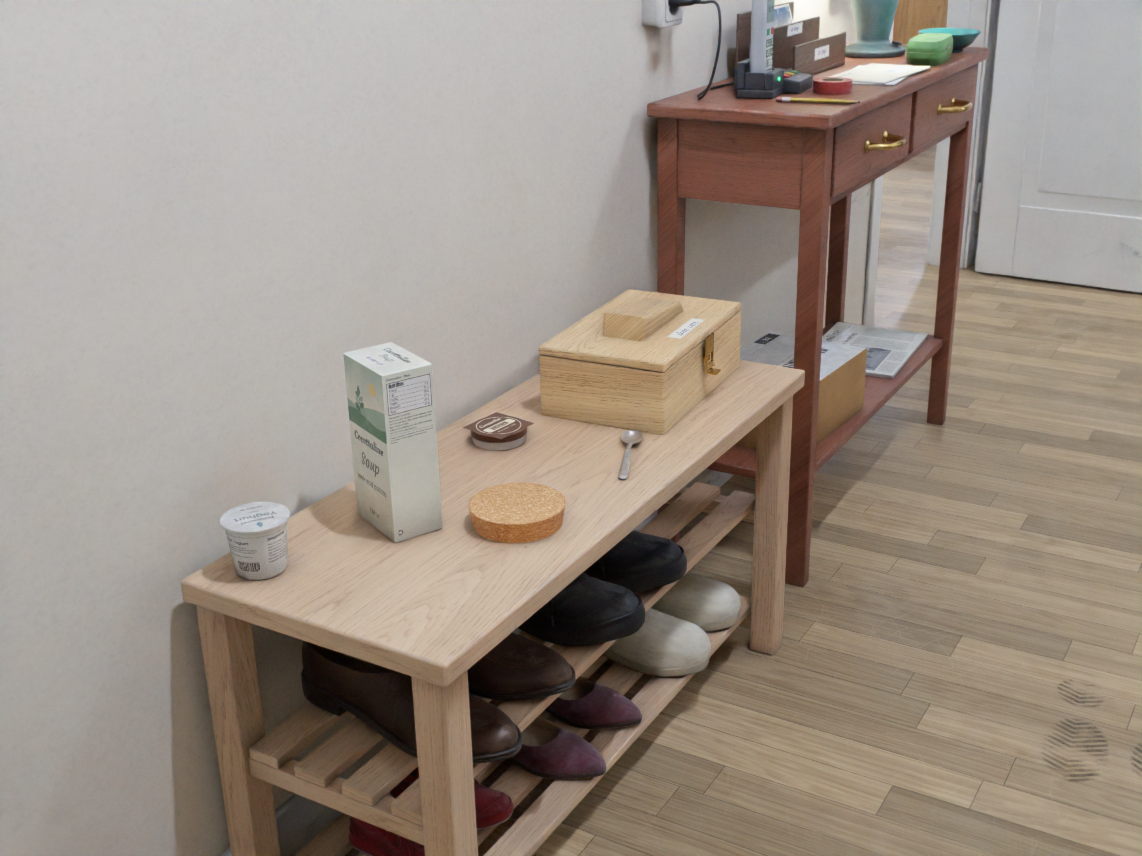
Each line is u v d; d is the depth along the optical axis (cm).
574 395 176.1
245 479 147.2
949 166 272.7
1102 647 208.1
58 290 121.3
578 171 198.1
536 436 172.8
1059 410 299.7
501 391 190.2
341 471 161.7
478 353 183.3
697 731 189.9
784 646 210.4
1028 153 383.6
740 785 178.4
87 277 123.9
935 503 256.9
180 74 129.3
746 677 202.5
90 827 136.3
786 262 278.6
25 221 117.0
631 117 209.4
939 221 407.1
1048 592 224.3
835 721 191.4
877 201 320.6
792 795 176.2
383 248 161.2
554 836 169.7
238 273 140.8
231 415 143.6
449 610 131.9
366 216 157.4
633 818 172.6
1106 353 334.3
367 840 155.4
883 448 282.1
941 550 239.0
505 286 186.3
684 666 188.5
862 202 314.7
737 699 197.1
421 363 141.4
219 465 143.3
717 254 247.3
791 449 219.6
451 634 127.6
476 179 175.6
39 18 114.7
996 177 390.0
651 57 211.6
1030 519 249.7
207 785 150.6
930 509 254.5
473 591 135.3
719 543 243.4
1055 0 366.4
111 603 133.4
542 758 168.8
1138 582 226.8
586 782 167.7
